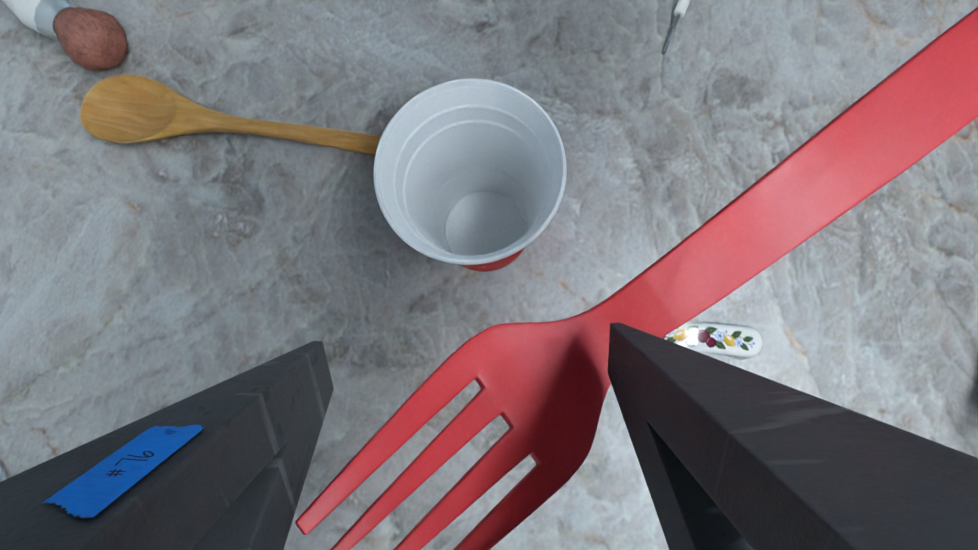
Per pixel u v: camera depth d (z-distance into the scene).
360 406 0.348
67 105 0.390
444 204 0.347
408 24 0.383
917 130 0.104
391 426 0.088
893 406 0.328
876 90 0.104
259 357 0.356
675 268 0.102
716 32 0.368
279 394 0.081
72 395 0.360
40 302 0.371
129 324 0.364
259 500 0.077
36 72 0.396
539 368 0.102
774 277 0.343
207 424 0.067
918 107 0.104
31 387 0.363
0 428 0.360
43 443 0.357
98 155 0.383
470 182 0.348
